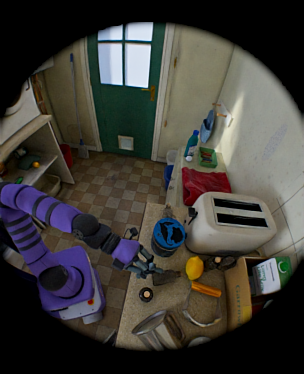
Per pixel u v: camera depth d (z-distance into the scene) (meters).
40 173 1.297
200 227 0.423
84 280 0.670
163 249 0.443
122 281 1.184
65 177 1.758
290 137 0.498
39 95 1.559
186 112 1.673
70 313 0.800
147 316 0.386
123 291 1.133
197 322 0.347
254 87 0.790
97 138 2.131
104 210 1.623
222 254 0.497
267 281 0.337
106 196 1.750
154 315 0.382
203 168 1.050
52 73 1.482
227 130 1.158
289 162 0.497
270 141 0.625
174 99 1.584
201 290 0.421
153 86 1.510
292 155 0.484
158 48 1.231
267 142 0.646
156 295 0.426
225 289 0.446
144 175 2.045
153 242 0.475
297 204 0.427
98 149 2.281
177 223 0.474
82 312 0.819
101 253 1.320
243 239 0.396
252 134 0.786
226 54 1.161
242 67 0.955
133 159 2.255
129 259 0.361
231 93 1.151
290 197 0.465
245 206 0.475
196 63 1.281
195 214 0.449
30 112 1.024
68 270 0.579
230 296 0.408
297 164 0.455
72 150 2.275
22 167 1.294
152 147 2.118
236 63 1.067
